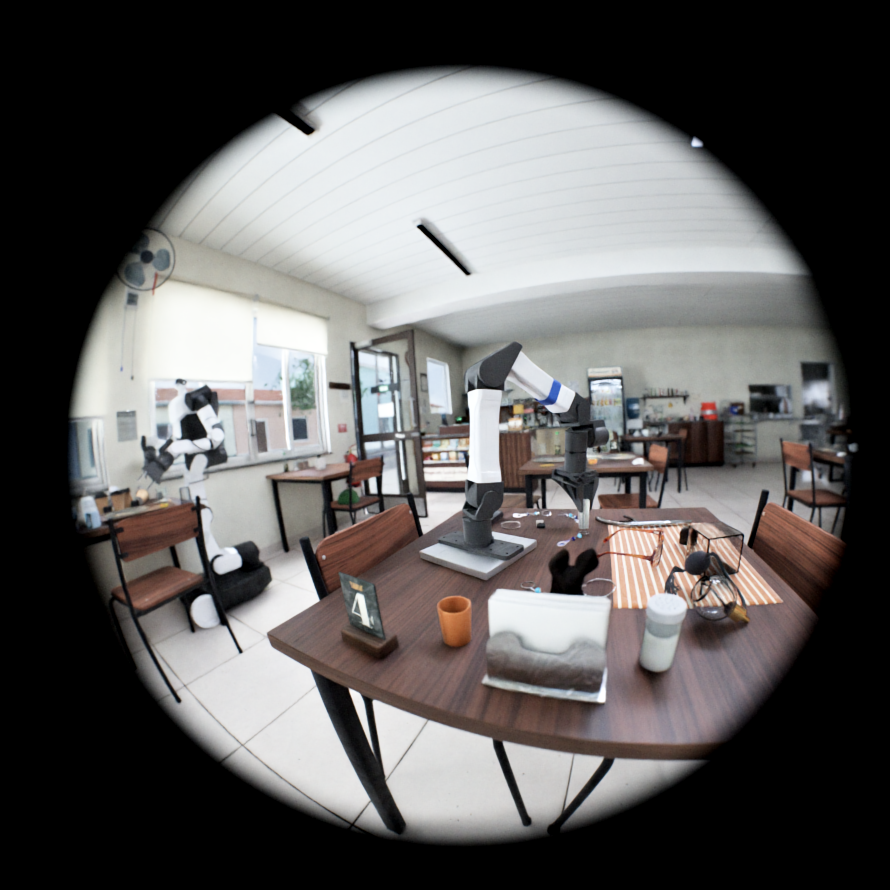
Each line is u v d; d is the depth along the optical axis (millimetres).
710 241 2212
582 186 1772
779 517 492
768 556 504
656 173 1486
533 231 2457
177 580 1054
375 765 455
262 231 1916
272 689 989
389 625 429
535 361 6471
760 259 2097
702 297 3669
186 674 949
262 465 2565
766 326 4440
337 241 2339
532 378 684
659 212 1946
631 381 5769
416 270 3141
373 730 600
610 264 2771
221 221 1622
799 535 408
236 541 2254
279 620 1530
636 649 317
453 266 3122
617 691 258
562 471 781
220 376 2121
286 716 858
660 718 208
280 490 2742
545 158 1508
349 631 379
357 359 3729
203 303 1897
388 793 468
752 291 3123
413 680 312
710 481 3911
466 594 514
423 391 5418
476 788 616
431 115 1139
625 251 2684
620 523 740
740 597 325
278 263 2471
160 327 1594
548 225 2348
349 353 3688
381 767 633
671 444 5191
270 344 2576
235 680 996
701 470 4755
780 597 318
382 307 3861
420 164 1548
